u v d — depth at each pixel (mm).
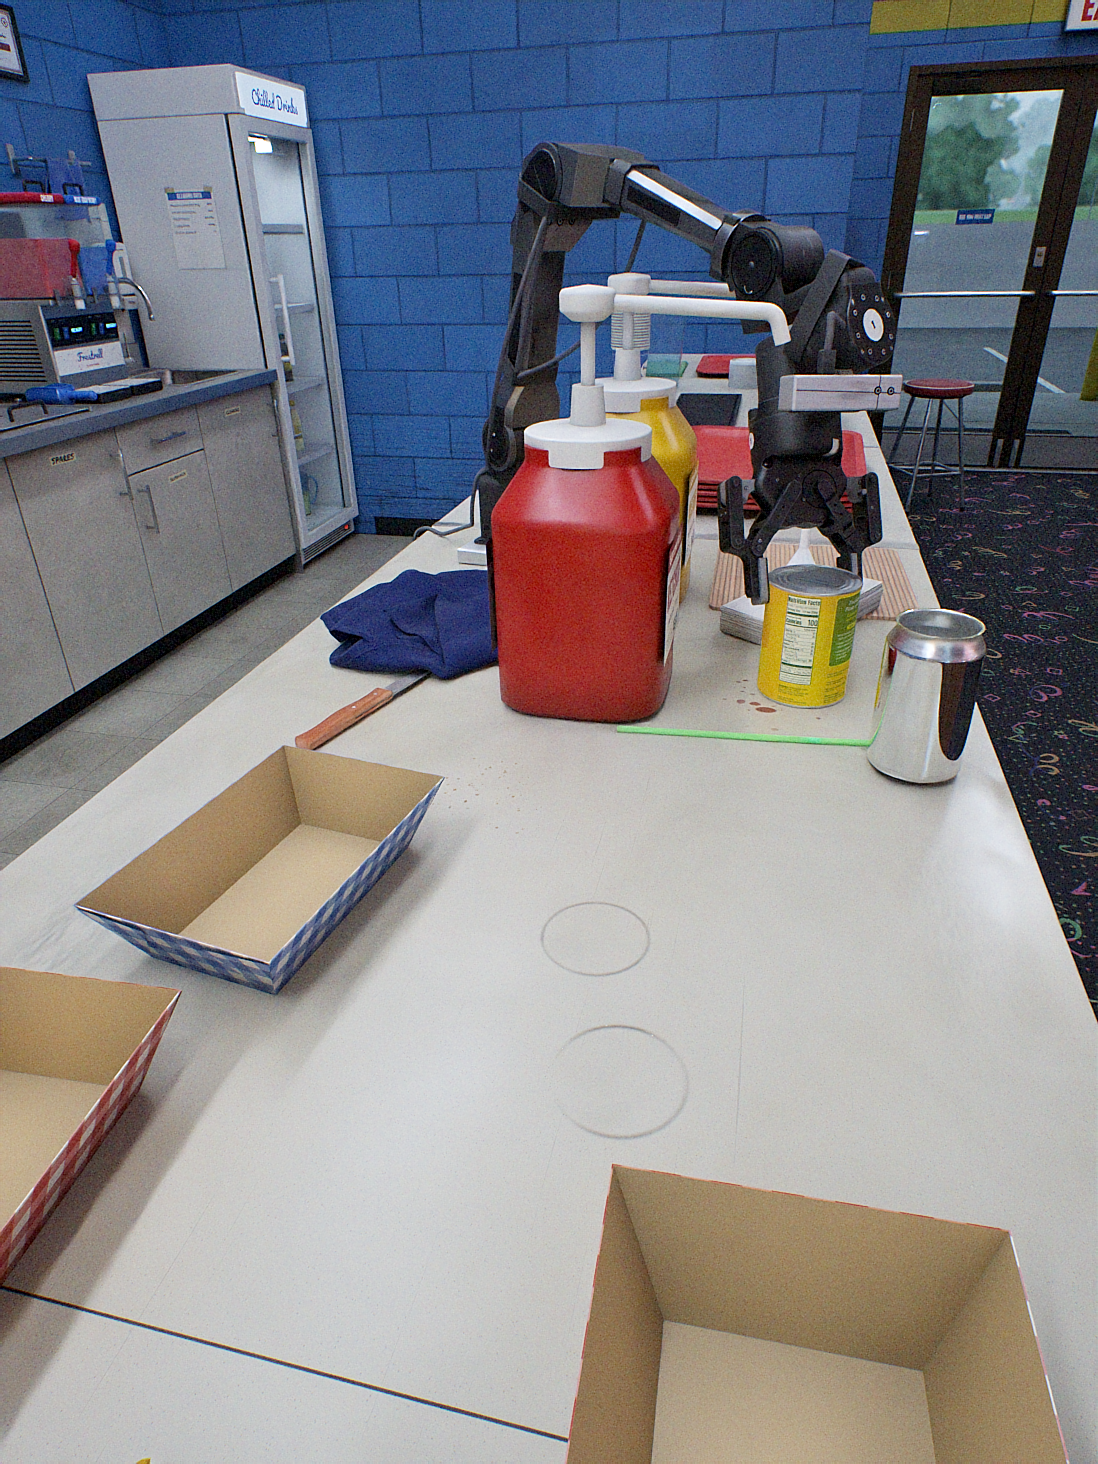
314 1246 362
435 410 4403
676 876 567
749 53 3469
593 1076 433
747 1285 301
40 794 2565
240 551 3747
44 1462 300
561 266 970
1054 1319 332
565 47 3598
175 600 3363
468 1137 405
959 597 3791
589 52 3587
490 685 817
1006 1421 253
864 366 696
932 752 634
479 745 720
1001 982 482
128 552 3091
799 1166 389
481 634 866
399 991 485
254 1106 422
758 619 870
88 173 3566
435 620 917
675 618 789
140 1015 427
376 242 4106
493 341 4188
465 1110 418
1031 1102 415
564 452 669
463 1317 337
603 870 574
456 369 4288
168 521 3281
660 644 727
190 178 3558
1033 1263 351
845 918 529
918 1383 289
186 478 3358
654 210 799
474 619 888
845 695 785
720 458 1459
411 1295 345
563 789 660
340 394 4401
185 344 3882
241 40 3855
